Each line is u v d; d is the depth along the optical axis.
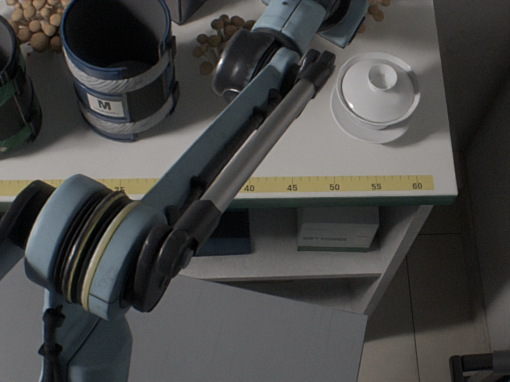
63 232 0.434
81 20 0.902
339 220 1.289
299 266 1.374
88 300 0.442
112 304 0.442
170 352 0.875
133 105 1.011
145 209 0.462
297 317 0.924
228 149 0.566
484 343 1.818
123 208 0.457
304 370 0.902
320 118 1.065
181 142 1.007
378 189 1.044
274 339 0.908
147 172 0.982
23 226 0.446
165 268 0.425
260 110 0.614
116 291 0.439
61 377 0.508
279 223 1.396
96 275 0.435
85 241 0.435
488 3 1.457
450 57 1.604
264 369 0.892
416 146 1.081
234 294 0.917
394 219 1.304
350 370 0.914
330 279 1.753
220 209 0.471
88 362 0.507
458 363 1.207
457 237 1.979
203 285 0.912
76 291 0.446
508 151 1.686
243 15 1.099
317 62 0.638
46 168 0.952
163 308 0.891
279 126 0.554
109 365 0.513
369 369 1.805
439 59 1.142
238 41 0.658
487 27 1.525
